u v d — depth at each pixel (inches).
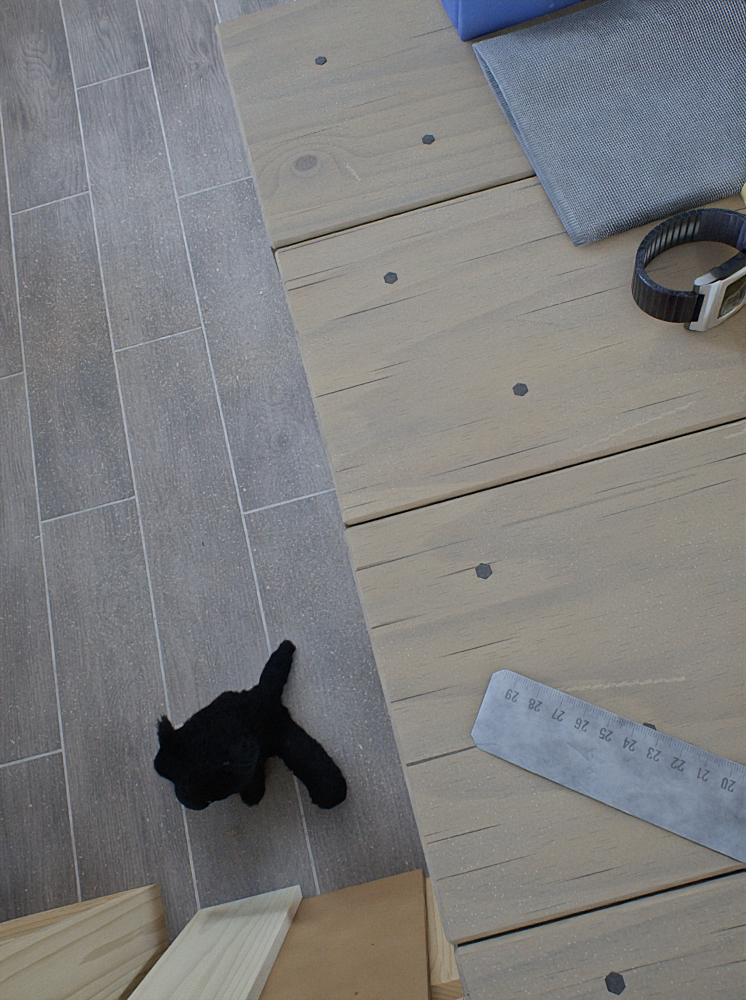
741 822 11.04
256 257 54.46
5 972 26.28
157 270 55.09
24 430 51.84
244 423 50.07
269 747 39.85
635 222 14.56
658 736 11.57
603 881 11.06
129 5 65.02
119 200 57.75
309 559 46.36
